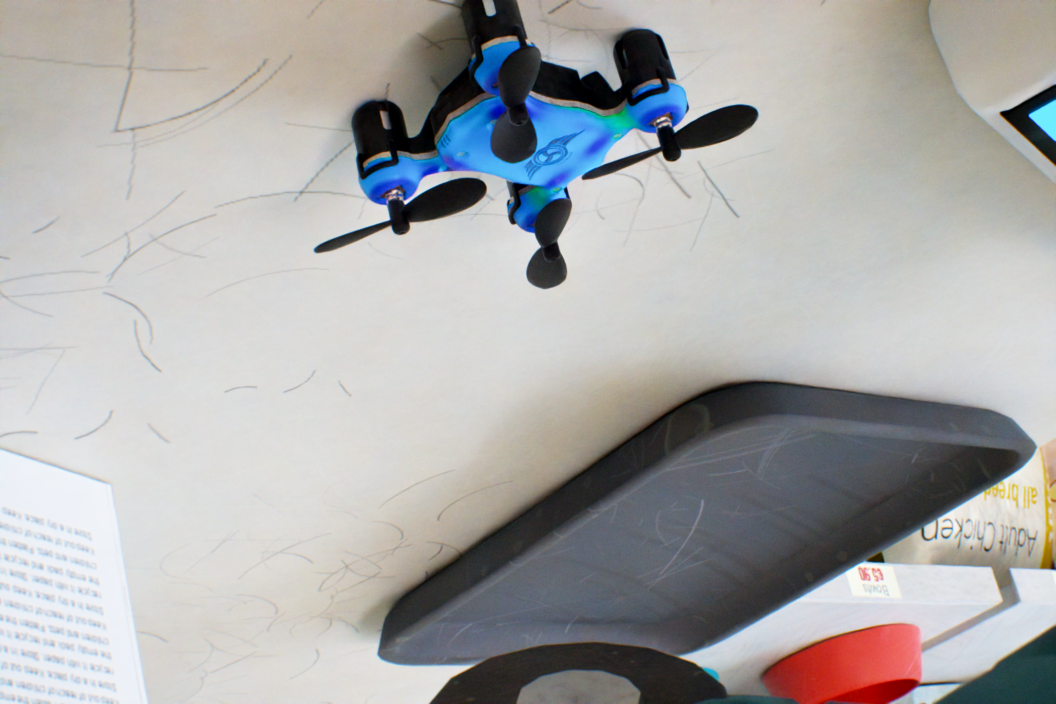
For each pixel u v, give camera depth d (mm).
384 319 356
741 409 421
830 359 435
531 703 79
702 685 81
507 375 394
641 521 489
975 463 515
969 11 290
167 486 401
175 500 409
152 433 374
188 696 550
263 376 364
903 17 306
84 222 295
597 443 444
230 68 269
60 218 292
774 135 331
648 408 432
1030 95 288
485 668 84
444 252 338
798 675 1547
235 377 361
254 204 305
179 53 262
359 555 472
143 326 332
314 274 332
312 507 433
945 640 1687
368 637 538
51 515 366
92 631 362
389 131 282
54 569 360
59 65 256
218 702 563
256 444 393
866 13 302
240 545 444
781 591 569
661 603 566
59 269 306
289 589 482
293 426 389
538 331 379
